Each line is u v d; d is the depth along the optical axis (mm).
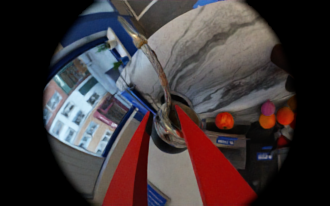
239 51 54
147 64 164
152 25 483
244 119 164
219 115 190
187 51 102
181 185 221
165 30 78
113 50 425
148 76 206
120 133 552
